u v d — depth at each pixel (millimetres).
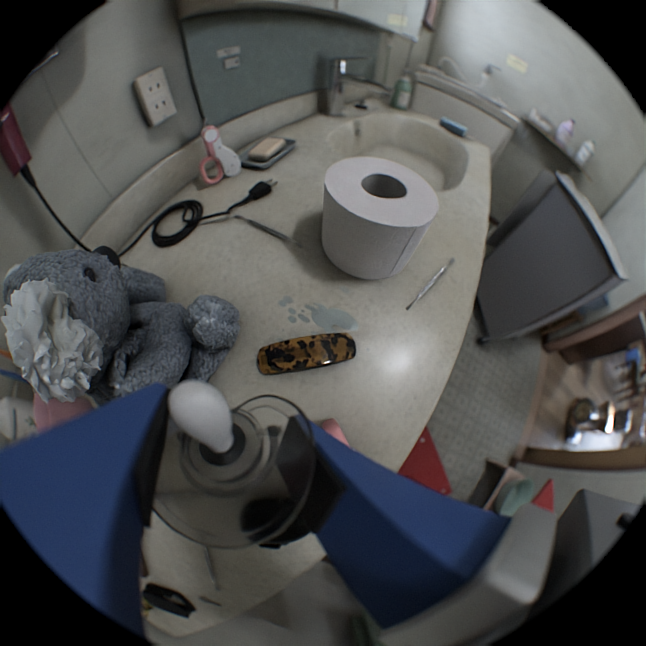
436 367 207
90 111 76
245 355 207
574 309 573
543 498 149
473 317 1078
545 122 432
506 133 520
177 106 192
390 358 210
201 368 175
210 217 261
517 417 840
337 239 208
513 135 735
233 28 117
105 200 193
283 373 202
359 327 222
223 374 198
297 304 229
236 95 254
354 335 219
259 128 357
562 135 403
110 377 93
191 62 135
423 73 514
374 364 208
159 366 129
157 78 116
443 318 228
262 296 232
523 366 960
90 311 75
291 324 221
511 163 912
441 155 537
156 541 101
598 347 626
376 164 197
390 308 231
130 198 225
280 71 269
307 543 131
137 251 256
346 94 473
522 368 956
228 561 109
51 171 77
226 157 278
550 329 939
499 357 986
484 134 606
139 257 252
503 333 829
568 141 399
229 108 267
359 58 263
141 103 134
